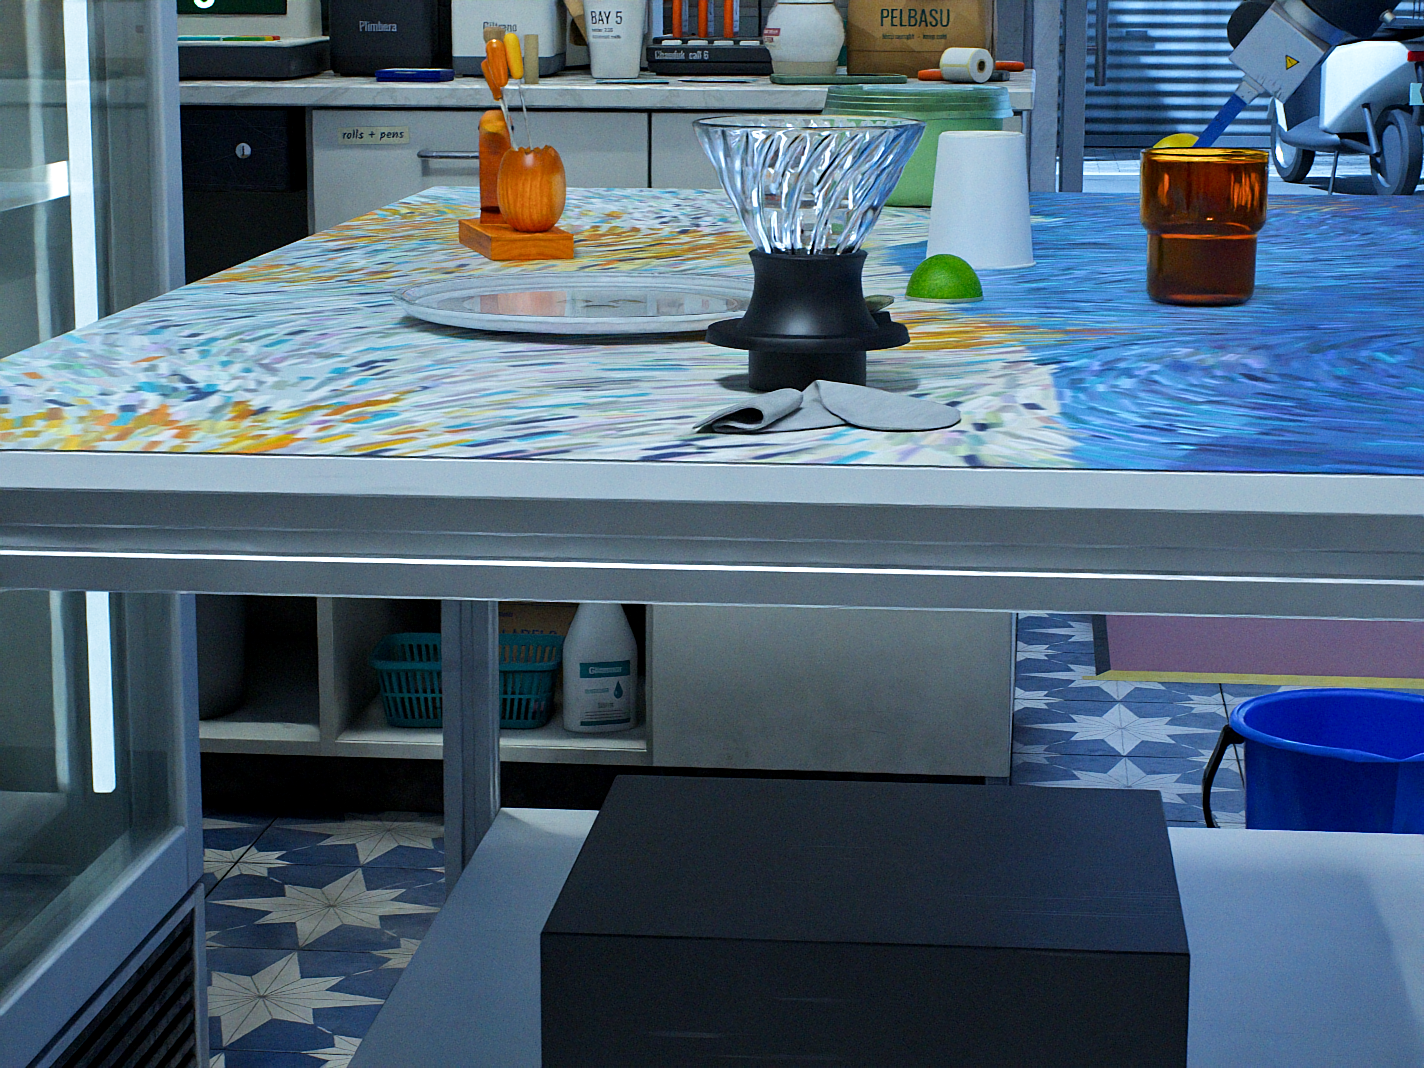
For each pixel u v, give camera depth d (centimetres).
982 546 129.8
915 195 256.6
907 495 127.6
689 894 191.4
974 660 353.3
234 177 352.0
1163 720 418.1
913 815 209.1
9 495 132.5
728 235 231.9
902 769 356.7
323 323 175.9
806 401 143.2
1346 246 224.1
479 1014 233.6
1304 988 239.9
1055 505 127.1
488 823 286.0
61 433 135.3
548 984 184.5
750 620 355.3
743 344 146.2
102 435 134.7
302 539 132.7
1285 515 127.2
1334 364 159.1
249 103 349.1
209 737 367.8
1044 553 129.6
